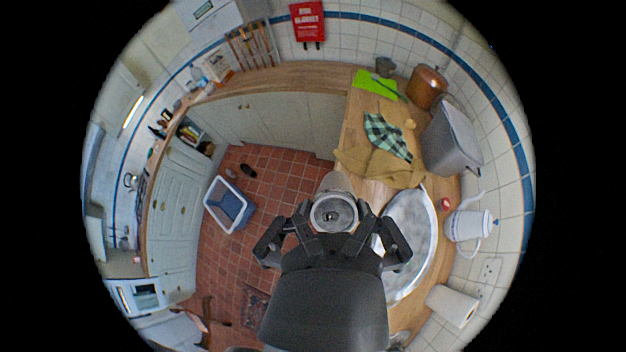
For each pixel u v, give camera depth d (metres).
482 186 0.175
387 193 0.359
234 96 0.706
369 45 0.416
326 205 0.155
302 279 0.053
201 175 1.250
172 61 0.408
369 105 0.462
